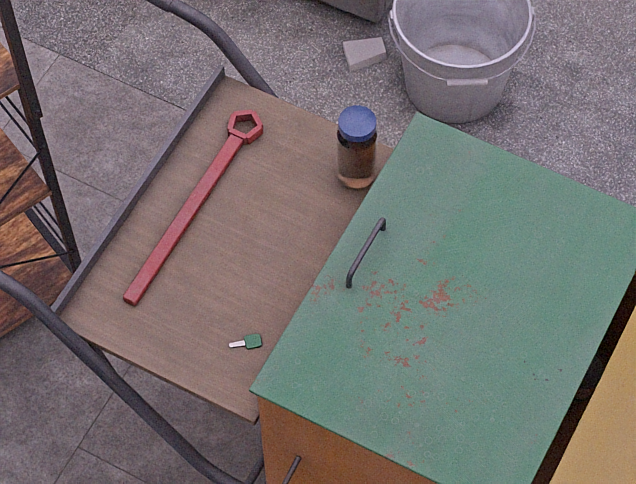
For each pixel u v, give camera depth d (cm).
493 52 365.1
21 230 338.7
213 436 321.4
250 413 251.2
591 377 290.4
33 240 337.4
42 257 313.9
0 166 302.0
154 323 259.3
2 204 297.7
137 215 269.7
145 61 368.7
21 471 317.8
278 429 247.2
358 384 238.6
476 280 247.4
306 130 278.2
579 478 230.7
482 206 254.1
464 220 252.8
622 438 233.9
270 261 265.0
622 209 253.7
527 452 232.9
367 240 246.6
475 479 230.8
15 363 329.9
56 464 318.5
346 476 249.4
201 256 265.6
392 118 360.2
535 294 246.1
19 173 301.2
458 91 344.2
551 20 374.1
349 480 250.3
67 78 366.5
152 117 360.8
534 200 254.6
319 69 367.2
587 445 233.3
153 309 260.6
